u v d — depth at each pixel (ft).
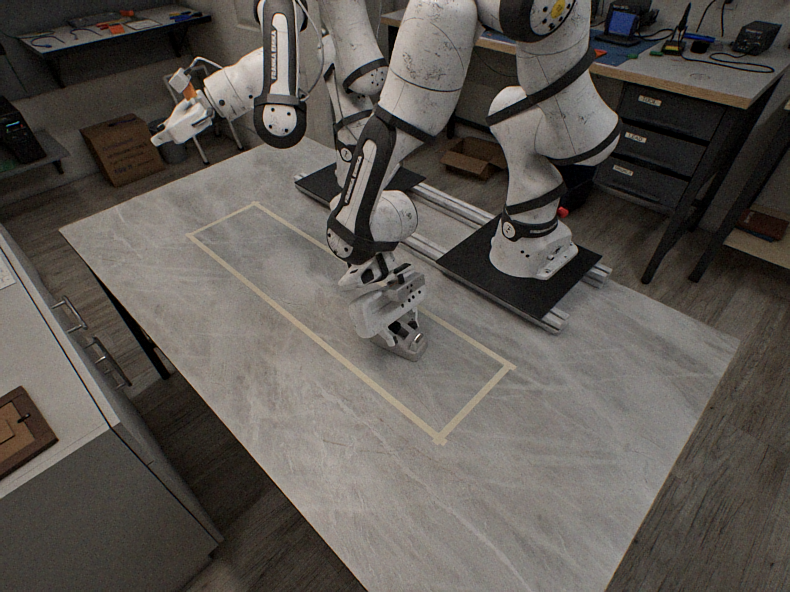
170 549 3.864
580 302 3.451
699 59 5.827
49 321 3.458
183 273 3.836
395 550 2.258
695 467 5.012
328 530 2.335
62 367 3.121
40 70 8.655
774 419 5.398
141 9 9.309
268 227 4.280
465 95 10.288
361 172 2.221
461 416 2.783
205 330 3.361
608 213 8.530
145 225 4.365
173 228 4.315
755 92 5.010
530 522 2.333
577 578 2.148
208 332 3.345
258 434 2.738
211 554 4.530
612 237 8.003
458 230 4.155
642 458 2.559
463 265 3.568
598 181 6.809
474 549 2.251
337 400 2.893
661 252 6.652
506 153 2.983
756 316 6.574
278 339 3.276
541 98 2.449
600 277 3.483
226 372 3.078
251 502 4.885
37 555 2.864
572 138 2.586
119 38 8.000
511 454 2.599
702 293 6.942
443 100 2.041
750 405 5.542
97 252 4.082
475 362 3.075
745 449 5.143
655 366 3.007
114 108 9.896
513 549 2.246
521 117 2.758
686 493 4.815
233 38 8.000
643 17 6.404
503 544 2.263
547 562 2.200
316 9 6.494
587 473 2.507
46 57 7.428
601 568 2.175
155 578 3.920
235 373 3.070
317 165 5.116
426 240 3.845
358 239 2.367
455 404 2.846
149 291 3.687
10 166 8.062
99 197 9.498
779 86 6.422
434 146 10.695
